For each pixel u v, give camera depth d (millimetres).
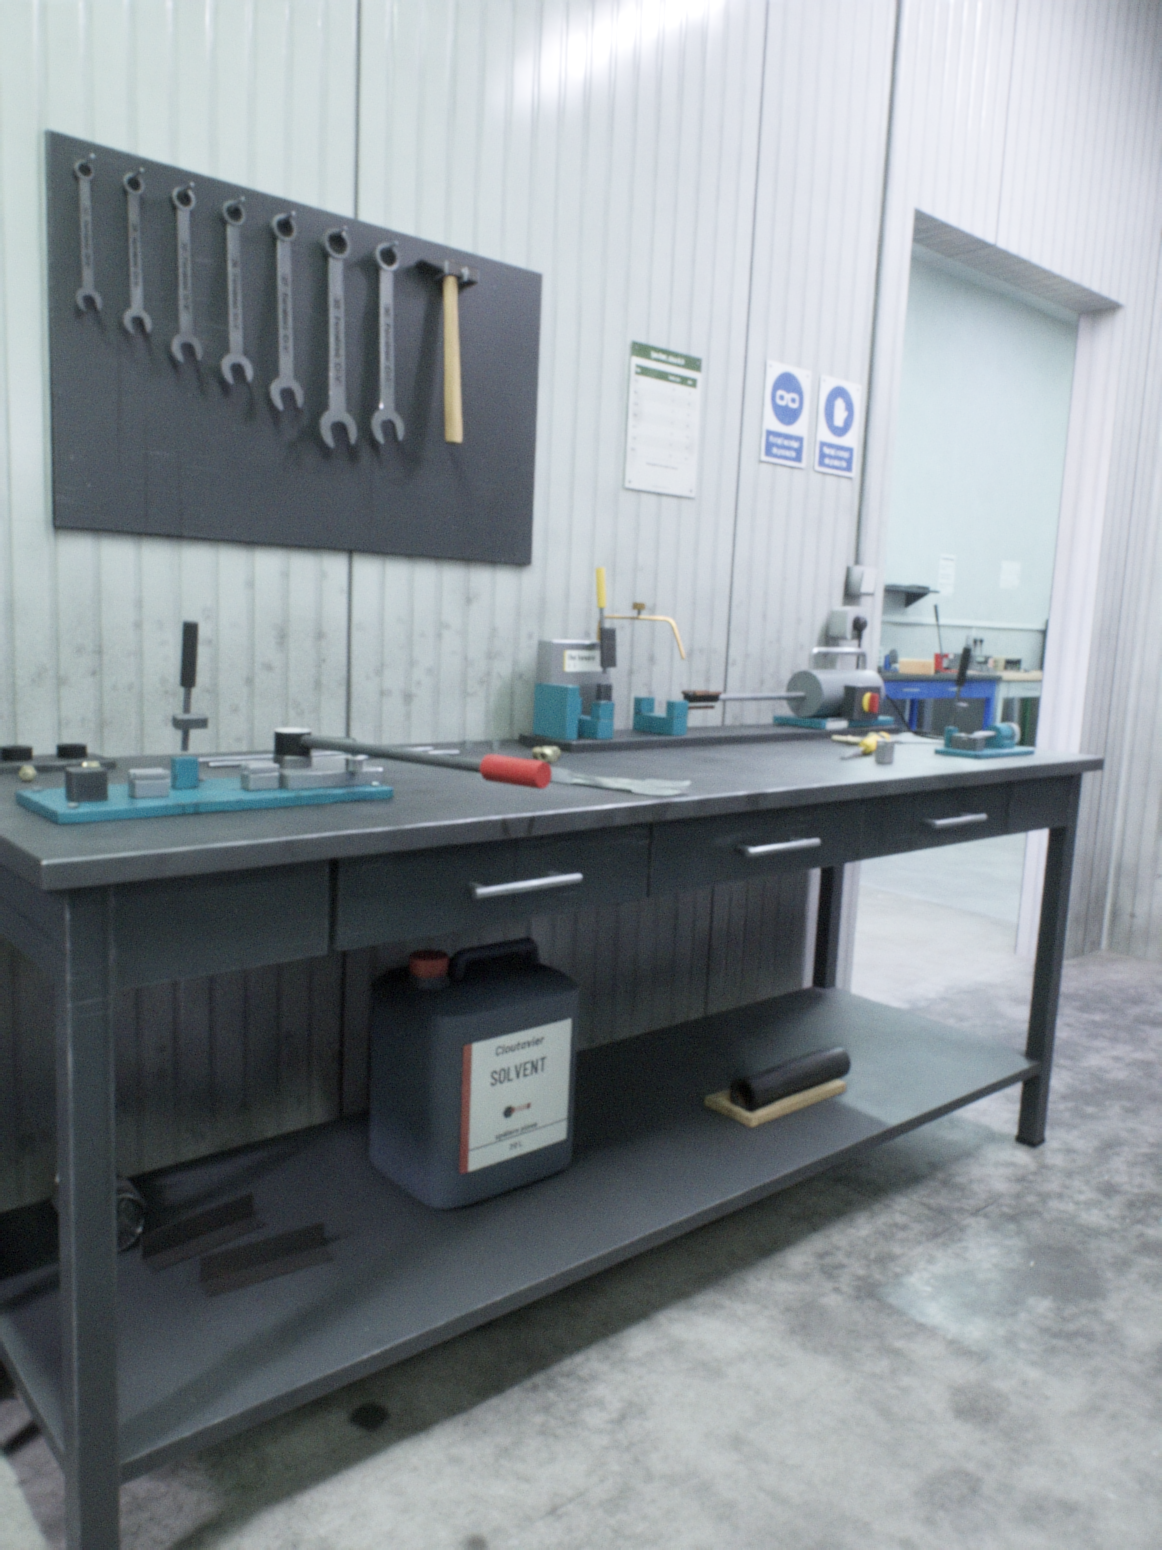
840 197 2751
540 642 2280
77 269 1672
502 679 2289
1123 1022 3443
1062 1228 2225
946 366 8136
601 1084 2314
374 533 2045
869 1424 1652
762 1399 1695
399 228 2011
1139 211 3695
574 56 2201
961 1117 2715
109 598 1776
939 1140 2587
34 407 1672
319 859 1264
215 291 1806
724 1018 2732
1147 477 3981
